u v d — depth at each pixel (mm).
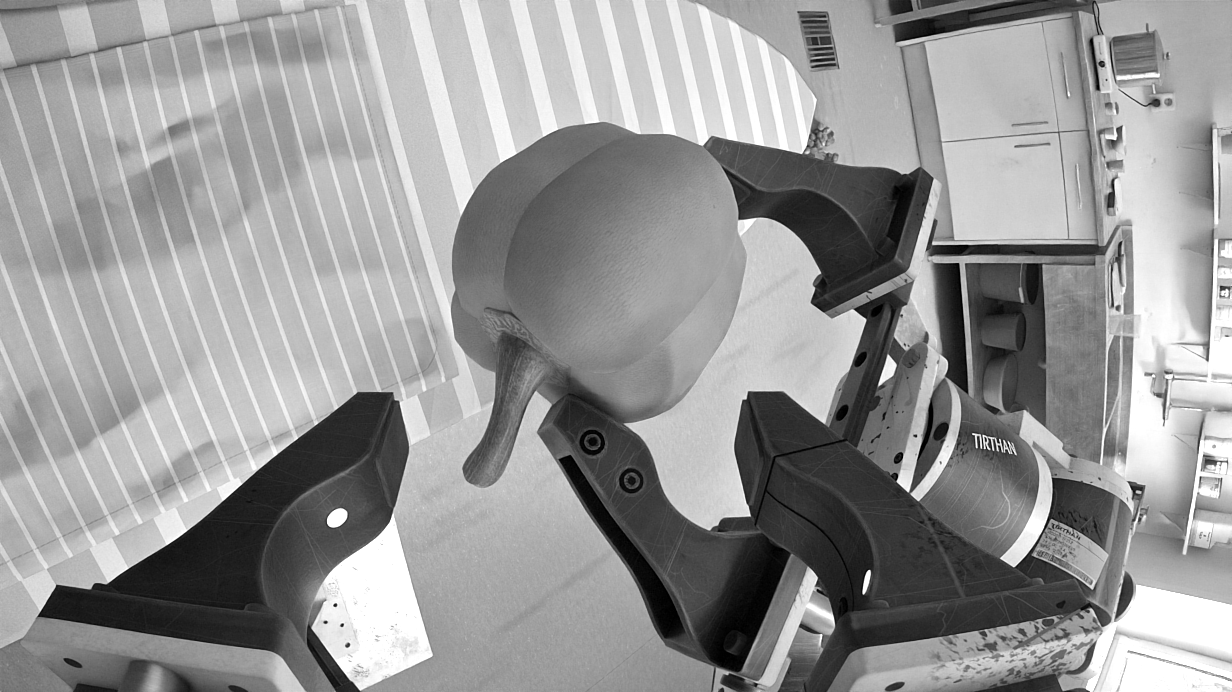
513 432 164
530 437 1679
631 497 161
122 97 352
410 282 504
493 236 155
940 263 3285
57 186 332
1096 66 2330
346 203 465
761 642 150
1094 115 2303
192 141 387
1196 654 2668
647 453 165
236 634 79
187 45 375
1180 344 2777
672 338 159
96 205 350
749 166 199
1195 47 2282
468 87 525
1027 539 185
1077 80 2320
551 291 138
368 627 931
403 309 502
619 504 159
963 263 3026
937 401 191
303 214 444
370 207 477
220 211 405
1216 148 2187
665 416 1993
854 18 2611
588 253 137
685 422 2053
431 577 1514
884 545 108
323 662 652
